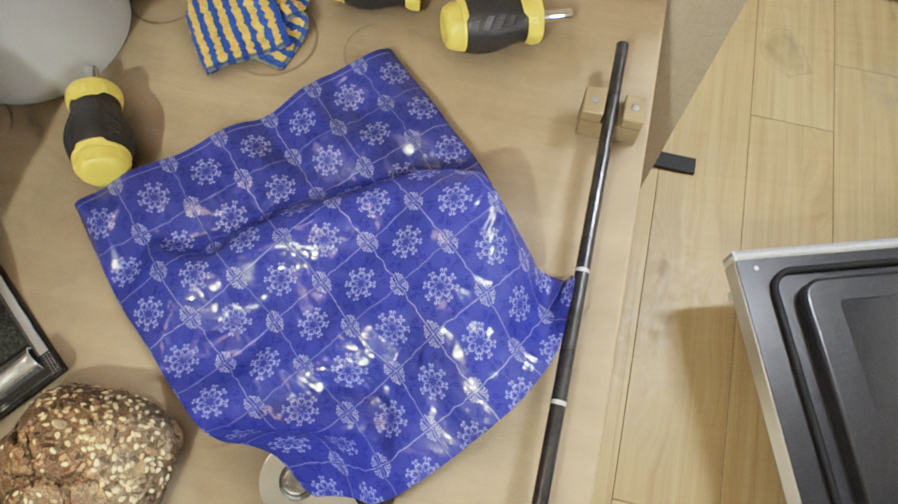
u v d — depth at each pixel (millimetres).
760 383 1037
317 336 402
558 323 406
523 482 389
